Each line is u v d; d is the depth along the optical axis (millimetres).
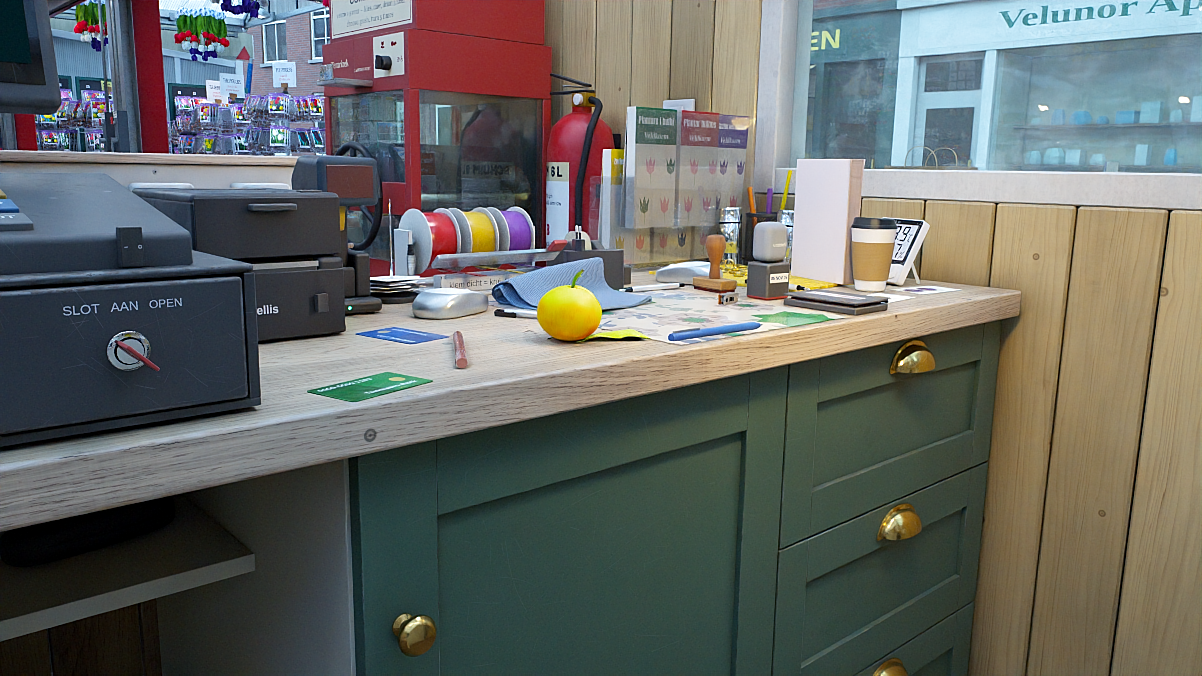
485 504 802
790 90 1739
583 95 1966
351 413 665
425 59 1912
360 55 2034
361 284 1077
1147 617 1332
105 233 581
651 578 966
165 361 595
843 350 1087
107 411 576
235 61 11690
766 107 1739
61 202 639
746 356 965
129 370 579
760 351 980
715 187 1667
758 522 1066
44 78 765
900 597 1347
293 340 905
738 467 1038
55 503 543
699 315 1096
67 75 10500
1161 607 1317
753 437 1035
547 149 1998
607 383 834
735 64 1782
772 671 1135
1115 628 1375
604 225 1597
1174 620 1306
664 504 962
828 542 1176
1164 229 1262
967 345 1354
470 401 734
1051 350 1392
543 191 2171
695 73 1861
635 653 966
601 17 2049
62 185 688
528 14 2068
